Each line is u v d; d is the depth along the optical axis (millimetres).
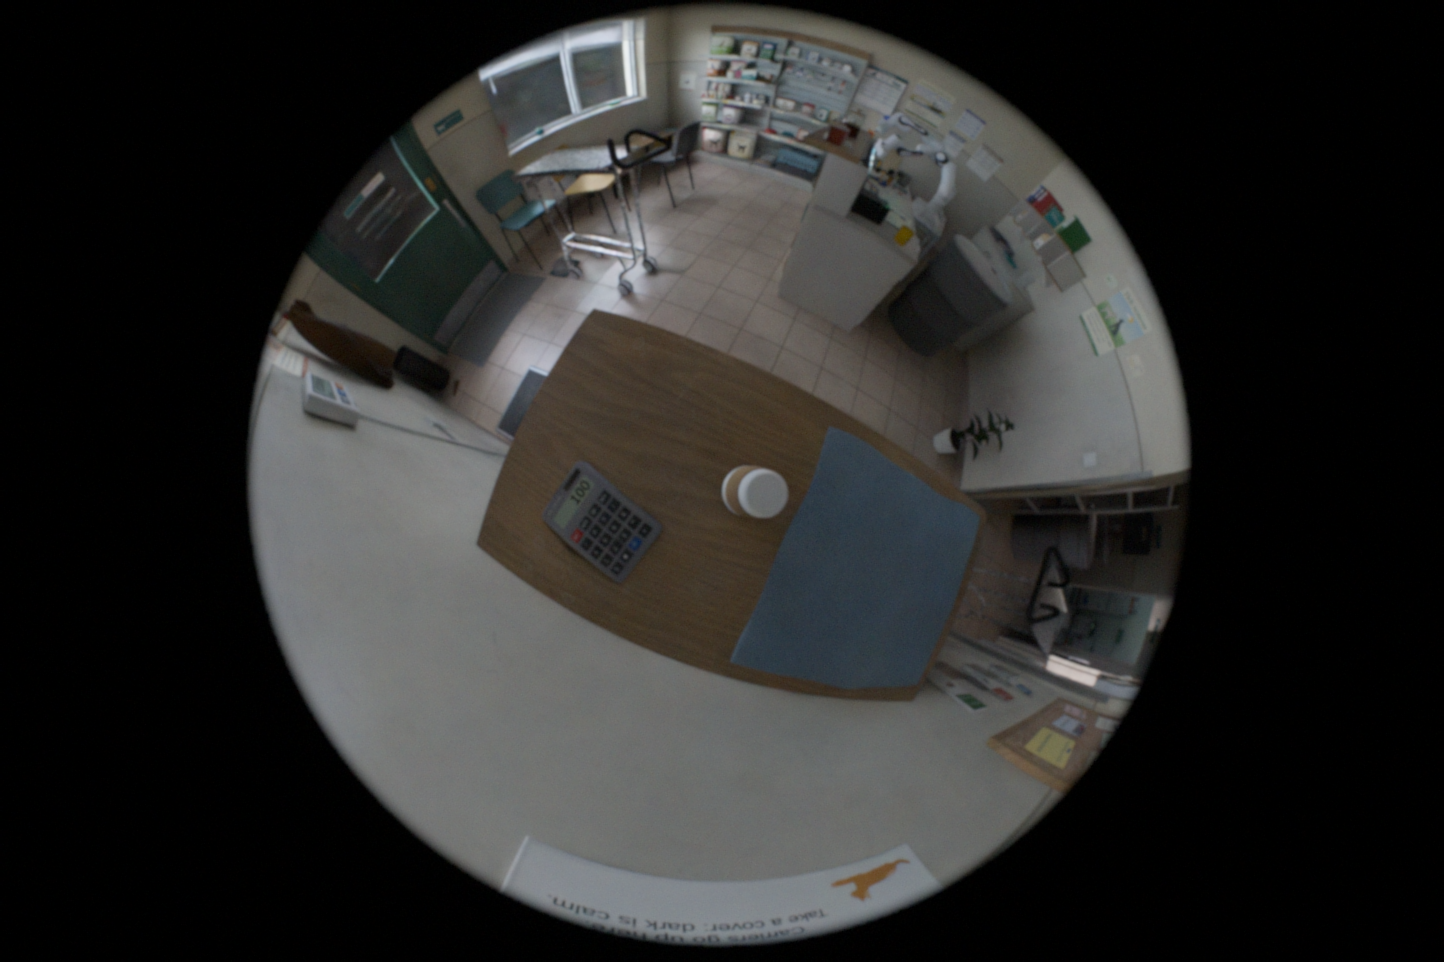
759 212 1675
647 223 1562
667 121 1327
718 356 348
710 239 1577
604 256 1490
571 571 300
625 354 337
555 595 294
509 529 297
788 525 331
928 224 1091
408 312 782
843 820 81
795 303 1544
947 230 1520
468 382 1303
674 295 1486
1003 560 1523
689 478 327
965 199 1012
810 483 339
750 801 107
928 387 1592
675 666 286
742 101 912
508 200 891
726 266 1549
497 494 300
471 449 725
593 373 331
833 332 1553
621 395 331
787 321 1529
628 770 112
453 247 824
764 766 152
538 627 227
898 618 326
